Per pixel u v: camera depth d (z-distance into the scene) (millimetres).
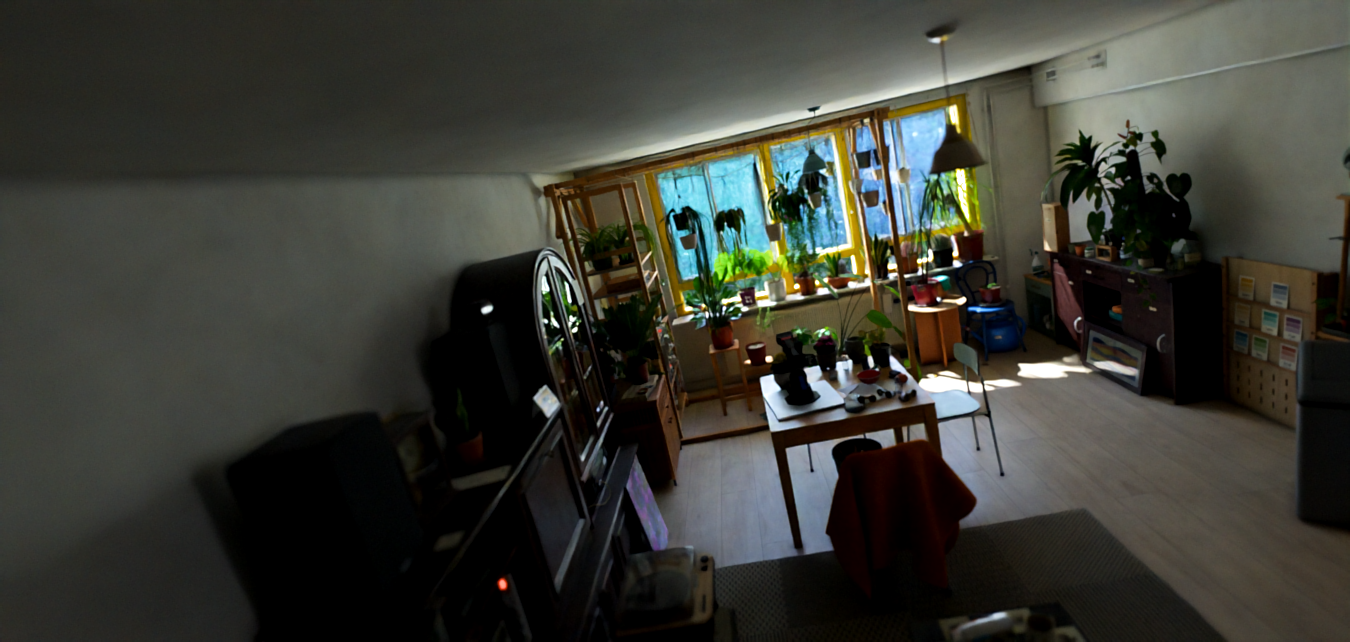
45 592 1130
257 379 1703
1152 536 2933
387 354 2326
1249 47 3258
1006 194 5727
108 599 1230
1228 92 3573
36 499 1145
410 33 908
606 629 2674
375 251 2384
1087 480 3462
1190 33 3624
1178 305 3860
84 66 758
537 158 3469
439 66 1121
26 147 1040
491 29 976
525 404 2706
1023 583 2818
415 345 2530
